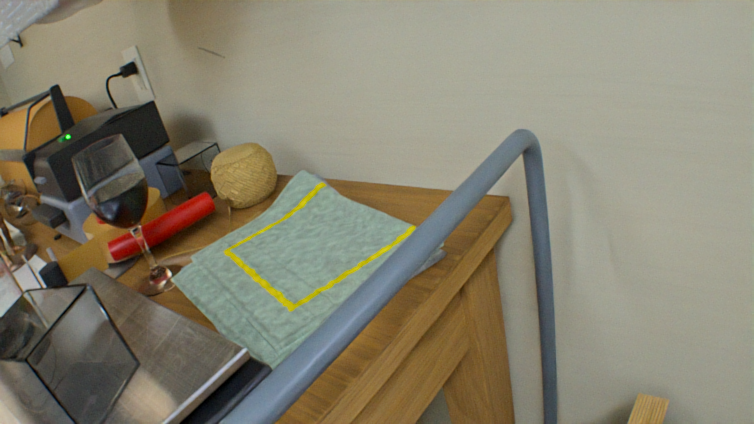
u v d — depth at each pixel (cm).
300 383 25.0
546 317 56.7
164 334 37.0
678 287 48.5
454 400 67.0
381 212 54.1
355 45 57.7
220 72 75.6
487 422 65.3
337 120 66.2
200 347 34.6
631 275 51.6
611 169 46.9
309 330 41.1
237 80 74.1
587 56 42.4
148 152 76.9
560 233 54.7
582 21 40.9
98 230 61.1
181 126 91.4
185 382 31.6
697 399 53.7
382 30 54.3
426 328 44.0
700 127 39.0
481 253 50.7
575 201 51.4
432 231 33.6
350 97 62.6
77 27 98.7
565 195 51.8
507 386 67.8
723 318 46.4
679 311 49.8
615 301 54.7
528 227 57.0
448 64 51.8
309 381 25.5
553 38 43.5
